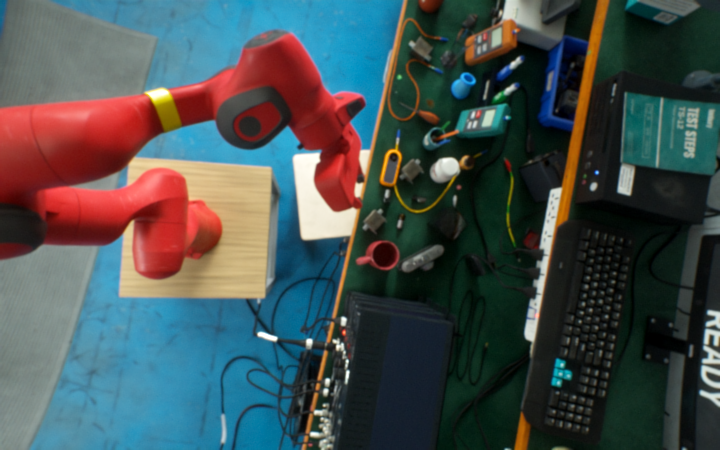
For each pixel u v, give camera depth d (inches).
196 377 69.46
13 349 65.35
